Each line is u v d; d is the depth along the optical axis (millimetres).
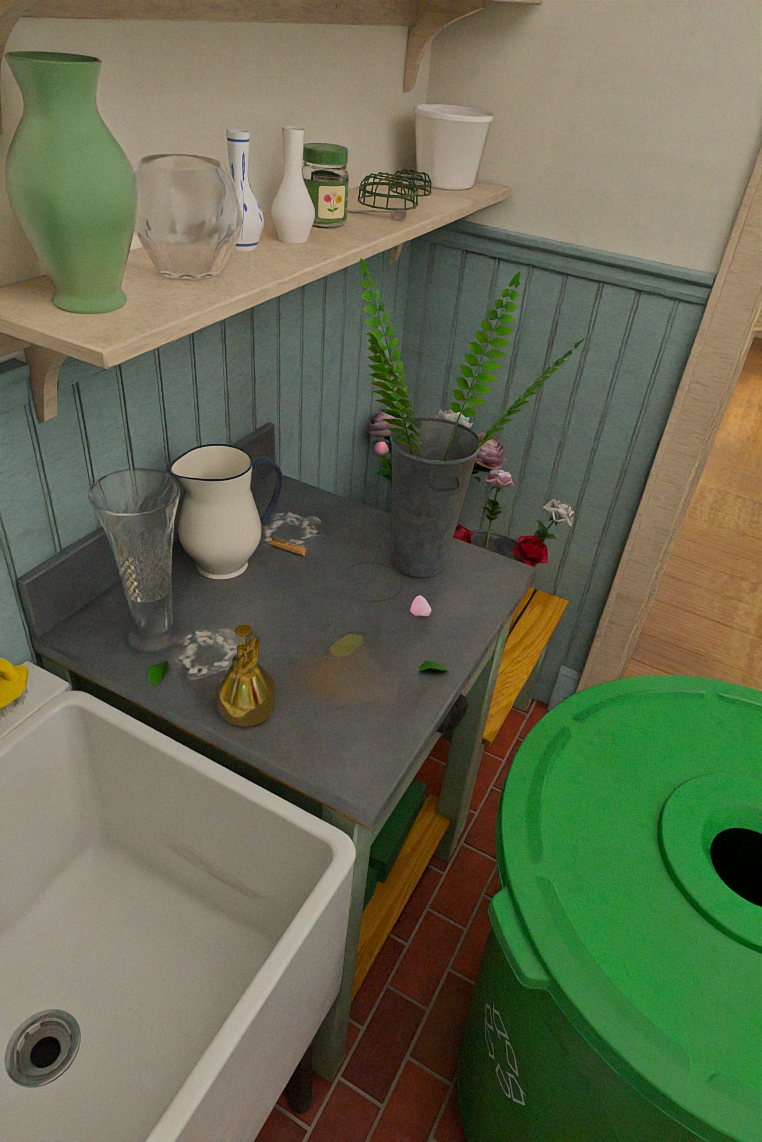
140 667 1125
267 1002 820
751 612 2841
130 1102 1003
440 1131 1468
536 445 1949
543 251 1686
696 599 2877
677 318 1636
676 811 1052
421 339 1955
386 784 996
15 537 1071
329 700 1104
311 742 1040
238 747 1028
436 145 1509
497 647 1475
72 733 1135
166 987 1120
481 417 1984
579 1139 1031
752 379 4700
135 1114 993
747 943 917
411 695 1125
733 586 2962
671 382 1709
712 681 1285
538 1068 1054
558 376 1828
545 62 1515
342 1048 1496
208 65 1081
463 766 1702
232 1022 788
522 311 1791
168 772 1074
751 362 4934
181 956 1156
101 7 885
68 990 1106
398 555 1342
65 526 1149
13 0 721
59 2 838
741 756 1159
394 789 1000
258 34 1146
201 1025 1083
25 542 1090
